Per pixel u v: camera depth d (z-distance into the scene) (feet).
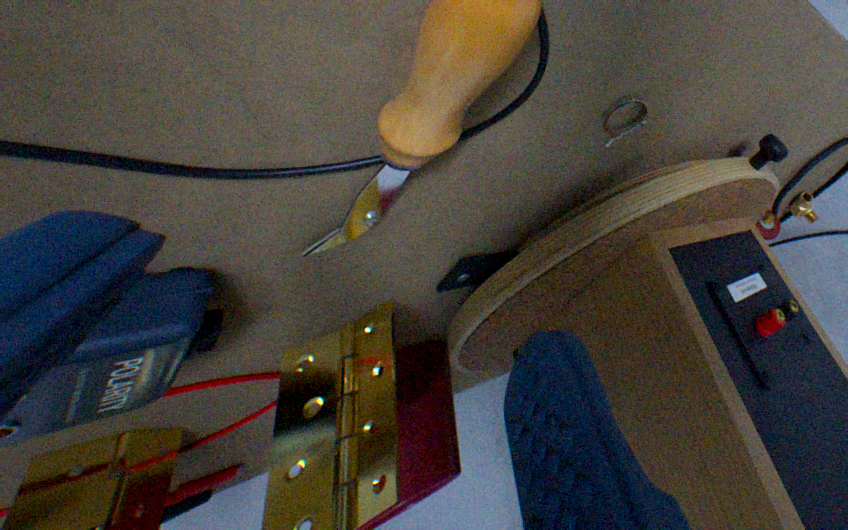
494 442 1.726
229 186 0.471
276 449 0.699
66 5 0.296
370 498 0.664
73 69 0.325
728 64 0.821
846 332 2.417
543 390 0.239
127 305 0.462
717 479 0.701
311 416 0.739
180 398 0.743
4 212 0.376
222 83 0.386
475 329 0.867
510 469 1.694
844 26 2.858
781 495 0.656
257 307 0.658
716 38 0.732
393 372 0.764
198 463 0.988
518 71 0.558
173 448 0.797
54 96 0.331
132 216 0.440
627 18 0.585
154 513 0.733
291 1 0.364
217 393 0.793
